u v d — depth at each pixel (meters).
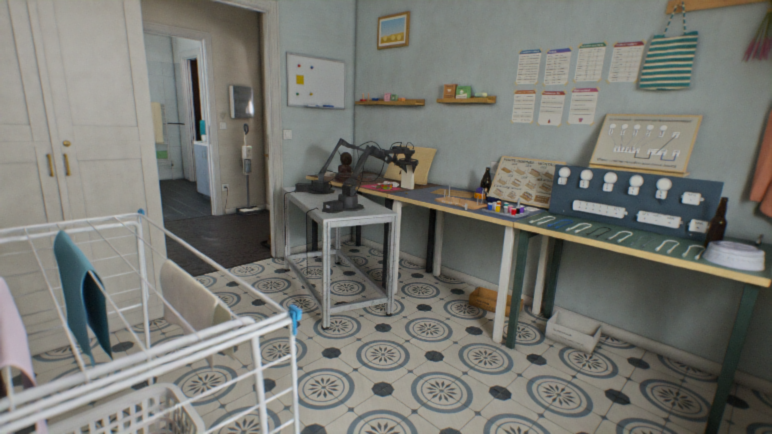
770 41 1.776
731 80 1.914
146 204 2.279
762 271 1.509
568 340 2.328
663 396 1.936
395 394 1.868
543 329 2.514
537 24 2.510
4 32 1.750
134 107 2.146
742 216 1.958
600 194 2.153
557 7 2.413
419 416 1.738
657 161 2.033
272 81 3.187
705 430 1.673
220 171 4.838
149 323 2.399
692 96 2.025
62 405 0.514
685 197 1.868
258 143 5.117
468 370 2.071
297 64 3.308
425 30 3.117
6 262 1.905
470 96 2.909
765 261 1.627
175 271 0.944
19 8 1.763
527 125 2.650
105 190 2.128
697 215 1.870
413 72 3.262
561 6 2.396
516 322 2.249
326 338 2.312
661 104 2.120
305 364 2.064
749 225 1.945
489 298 2.898
